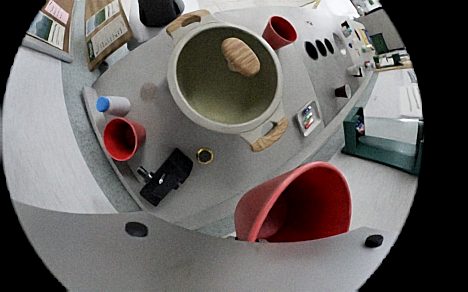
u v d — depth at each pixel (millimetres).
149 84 330
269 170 407
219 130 241
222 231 296
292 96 385
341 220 55
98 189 215
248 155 390
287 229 110
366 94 357
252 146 250
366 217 79
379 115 200
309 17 350
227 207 361
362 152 191
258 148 250
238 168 392
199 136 366
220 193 396
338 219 58
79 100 244
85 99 251
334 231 55
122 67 309
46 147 101
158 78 331
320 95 401
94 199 186
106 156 302
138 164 354
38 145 80
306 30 359
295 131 402
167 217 385
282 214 128
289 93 382
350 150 231
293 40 272
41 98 94
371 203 87
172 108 347
